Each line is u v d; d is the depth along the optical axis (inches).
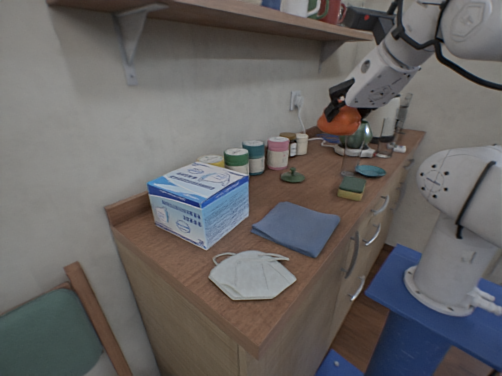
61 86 18.32
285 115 43.02
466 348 16.39
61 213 20.79
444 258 17.73
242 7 19.85
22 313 17.87
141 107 23.33
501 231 11.66
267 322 14.66
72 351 20.46
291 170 32.08
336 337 49.66
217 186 20.38
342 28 34.08
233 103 32.47
